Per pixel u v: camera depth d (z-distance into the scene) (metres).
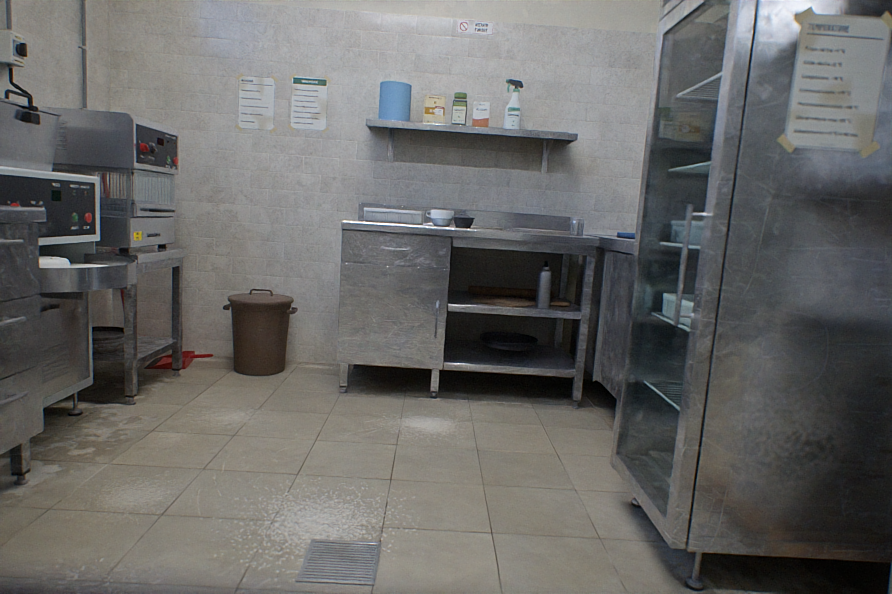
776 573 1.723
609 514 2.008
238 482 2.060
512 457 2.435
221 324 3.664
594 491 2.174
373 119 3.248
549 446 2.580
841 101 1.410
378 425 2.696
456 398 3.169
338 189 3.561
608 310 2.961
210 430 2.505
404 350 3.063
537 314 3.060
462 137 3.530
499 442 2.588
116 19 3.409
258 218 3.578
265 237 3.594
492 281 3.653
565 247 3.008
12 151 2.137
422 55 3.462
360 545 1.716
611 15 3.447
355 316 3.035
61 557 1.574
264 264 3.617
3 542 1.623
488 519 1.921
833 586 1.677
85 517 1.775
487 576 1.616
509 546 1.771
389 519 1.881
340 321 3.037
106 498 1.893
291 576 1.559
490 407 3.058
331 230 3.595
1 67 2.606
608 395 3.417
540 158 3.554
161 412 2.676
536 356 3.367
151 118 3.488
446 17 3.435
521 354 3.392
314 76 3.469
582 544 1.809
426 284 3.017
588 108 3.518
